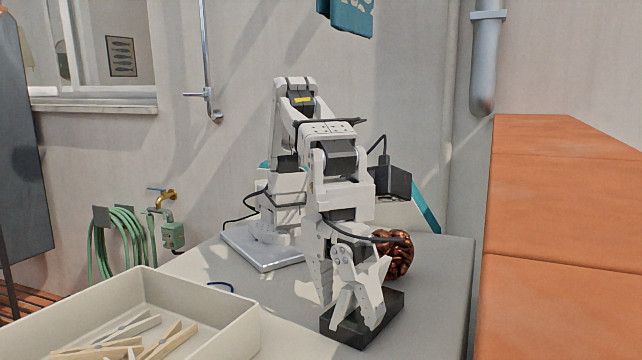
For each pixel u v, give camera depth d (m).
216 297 0.396
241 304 0.380
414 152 1.276
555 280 0.199
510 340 0.154
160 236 1.813
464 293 0.475
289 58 1.374
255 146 1.507
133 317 0.411
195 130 1.601
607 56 1.027
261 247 0.588
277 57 1.390
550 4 1.050
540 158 0.501
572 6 1.033
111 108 1.708
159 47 1.580
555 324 0.164
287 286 0.497
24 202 1.922
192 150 1.630
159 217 1.788
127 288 0.436
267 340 0.394
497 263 0.218
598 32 1.023
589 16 1.023
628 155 0.512
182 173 1.678
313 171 0.358
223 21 1.443
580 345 0.151
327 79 1.337
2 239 1.686
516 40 1.098
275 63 1.398
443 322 0.419
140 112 1.648
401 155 1.295
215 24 1.458
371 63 1.267
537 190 0.359
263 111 1.460
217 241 0.641
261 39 1.399
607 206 0.312
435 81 1.204
